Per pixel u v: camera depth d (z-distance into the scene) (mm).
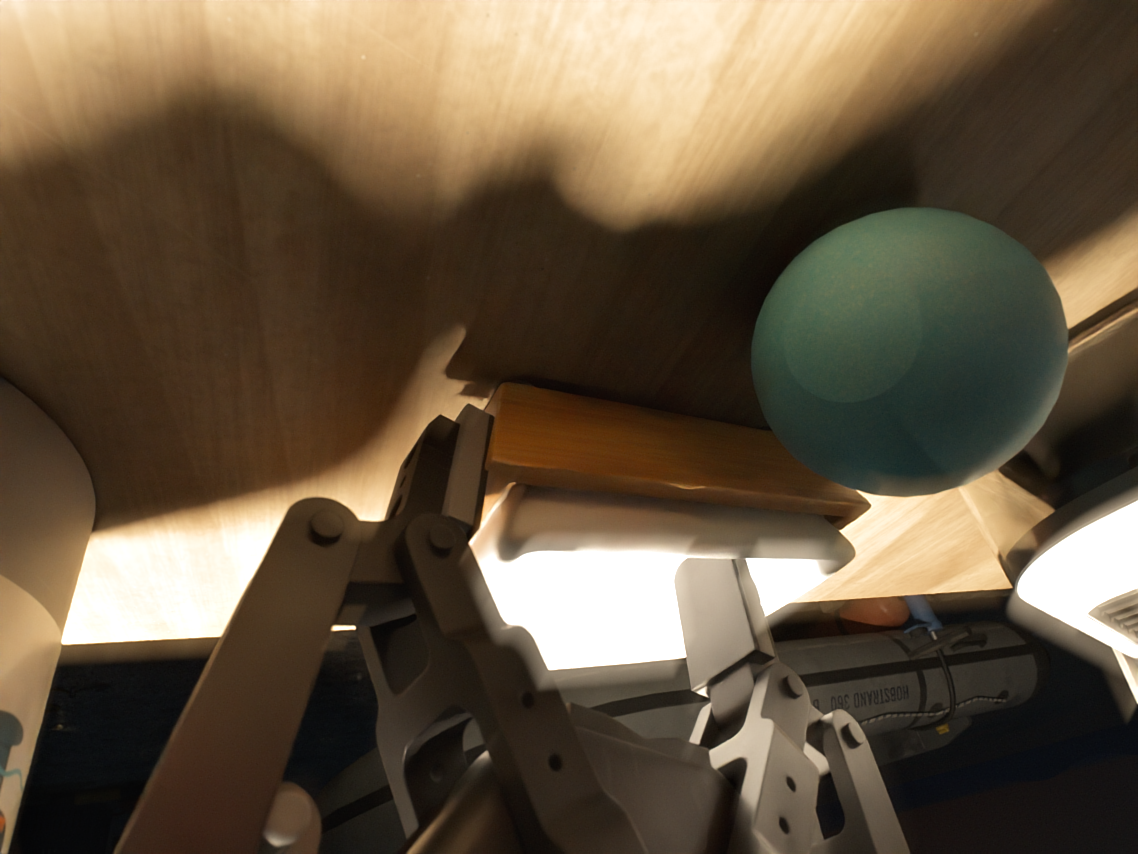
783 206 129
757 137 115
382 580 97
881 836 120
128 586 201
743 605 148
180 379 134
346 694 2831
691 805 99
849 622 3057
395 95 96
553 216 120
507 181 112
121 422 141
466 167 108
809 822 103
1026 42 109
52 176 95
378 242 117
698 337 158
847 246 109
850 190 129
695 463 156
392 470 178
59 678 2064
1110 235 157
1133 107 125
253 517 183
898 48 106
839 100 112
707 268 139
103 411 137
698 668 151
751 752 114
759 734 117
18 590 115
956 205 138
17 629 114
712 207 126
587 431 147
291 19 85
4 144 90
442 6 88
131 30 82
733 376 174
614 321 147
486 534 135
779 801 102
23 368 123
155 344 125
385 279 124
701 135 112
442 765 102
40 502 124
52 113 88
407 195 110
